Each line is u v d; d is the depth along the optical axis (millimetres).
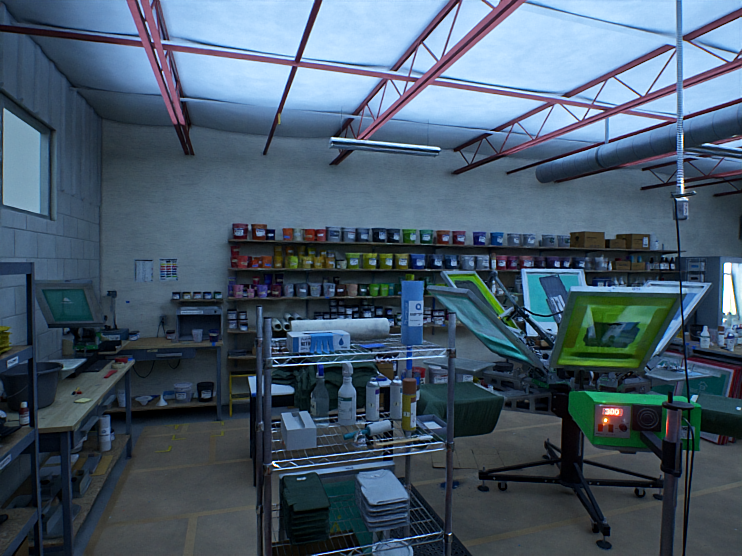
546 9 2813
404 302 2000
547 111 4854
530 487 3643
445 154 6523
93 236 4997
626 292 2397
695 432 2081
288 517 1883
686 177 7948
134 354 4843
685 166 7224
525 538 2949
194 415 5303
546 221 7074
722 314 7027
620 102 4436
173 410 5469
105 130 5220
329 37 3219
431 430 2057
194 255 5557
